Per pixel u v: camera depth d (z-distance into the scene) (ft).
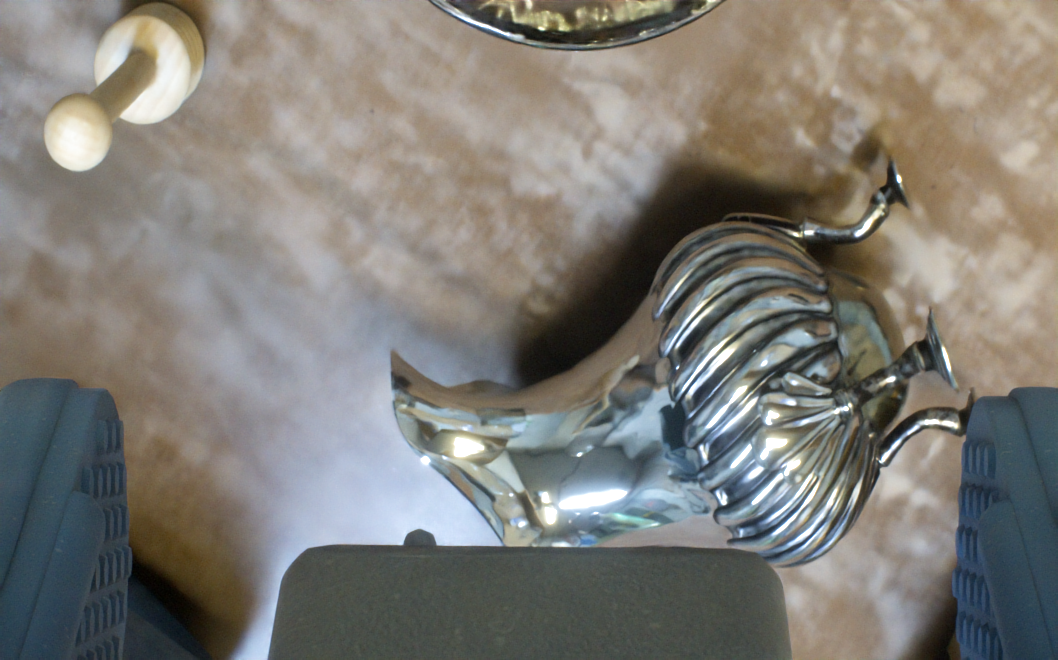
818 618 1.978
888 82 1.911
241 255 1.932
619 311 1.939
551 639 0.515
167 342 1.943
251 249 1.932
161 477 1.960
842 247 1.931
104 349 1.944
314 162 1.921
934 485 1.961
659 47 1.907
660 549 0.545
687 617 0.522
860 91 1.912
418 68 1.909
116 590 0.864
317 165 1.921
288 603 0.530
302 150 1.919
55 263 1.933
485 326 1.941
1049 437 0.806
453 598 0.528
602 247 1.931
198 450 1.957
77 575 0.752
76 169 1.567
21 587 0.738
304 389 1.949
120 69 1.734
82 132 1.552
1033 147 1.918
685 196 1.925
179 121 1.916
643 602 0.527
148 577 1.973
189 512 1.965
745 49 1.907
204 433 1.955
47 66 1.909
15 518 0.763
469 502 1.963
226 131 1.917
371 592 0.530
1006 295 1.937
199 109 1.914
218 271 1.933
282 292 1.937
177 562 1.971
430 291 1.937
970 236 1.929
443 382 1.948
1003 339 1.942
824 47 1.906
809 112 1.914
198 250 1.931
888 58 1.908
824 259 1.932
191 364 1.946
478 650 0.512
